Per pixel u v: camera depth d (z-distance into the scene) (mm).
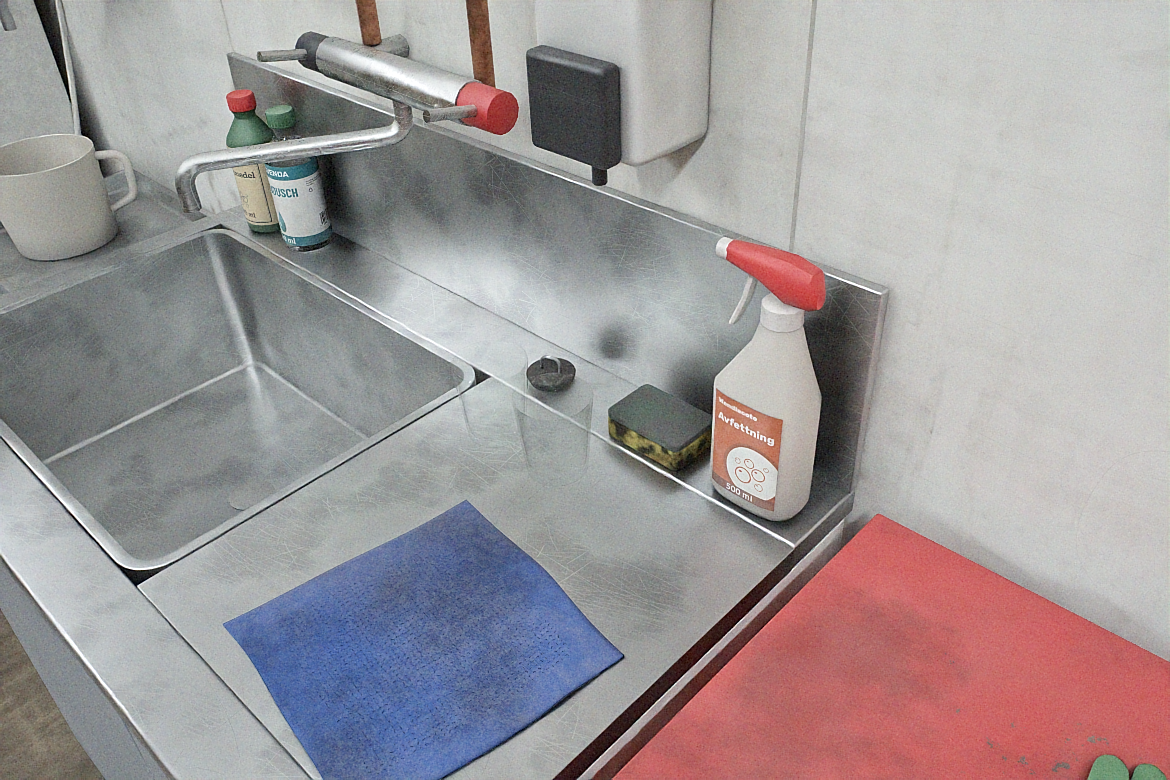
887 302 814
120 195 1871
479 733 726
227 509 1285
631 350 1053
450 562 870
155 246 1396
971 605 765
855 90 746
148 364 1437
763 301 796
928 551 813
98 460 1379
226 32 1401
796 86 781
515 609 823
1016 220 704
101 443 1410
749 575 847
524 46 981
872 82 733
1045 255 700
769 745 672
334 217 1388
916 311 798
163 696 765
